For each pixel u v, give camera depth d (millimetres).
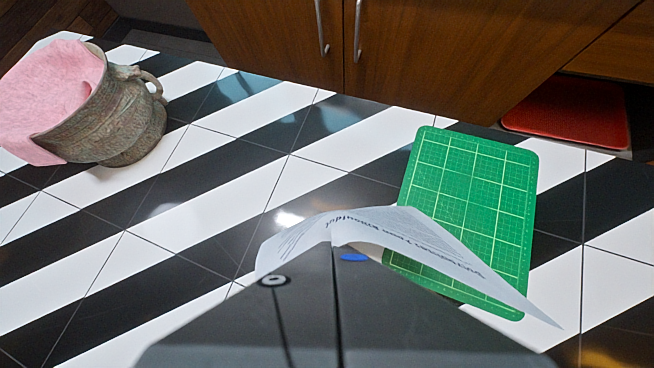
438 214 375
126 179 472
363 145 435
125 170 480
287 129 467
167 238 418
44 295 409
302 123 468
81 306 395
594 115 708
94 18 1579
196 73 551
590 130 694
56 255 433
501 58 482
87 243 434
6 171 517
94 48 402
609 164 373
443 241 174
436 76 580
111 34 1684
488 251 348
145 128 461
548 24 399
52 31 678
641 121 662
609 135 682
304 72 738
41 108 405
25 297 412
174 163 472
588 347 300
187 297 380
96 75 426
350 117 460
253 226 407
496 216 364
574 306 316
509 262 340
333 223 121
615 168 370
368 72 645
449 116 700
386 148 428
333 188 414
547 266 336
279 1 533
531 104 744
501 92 559
